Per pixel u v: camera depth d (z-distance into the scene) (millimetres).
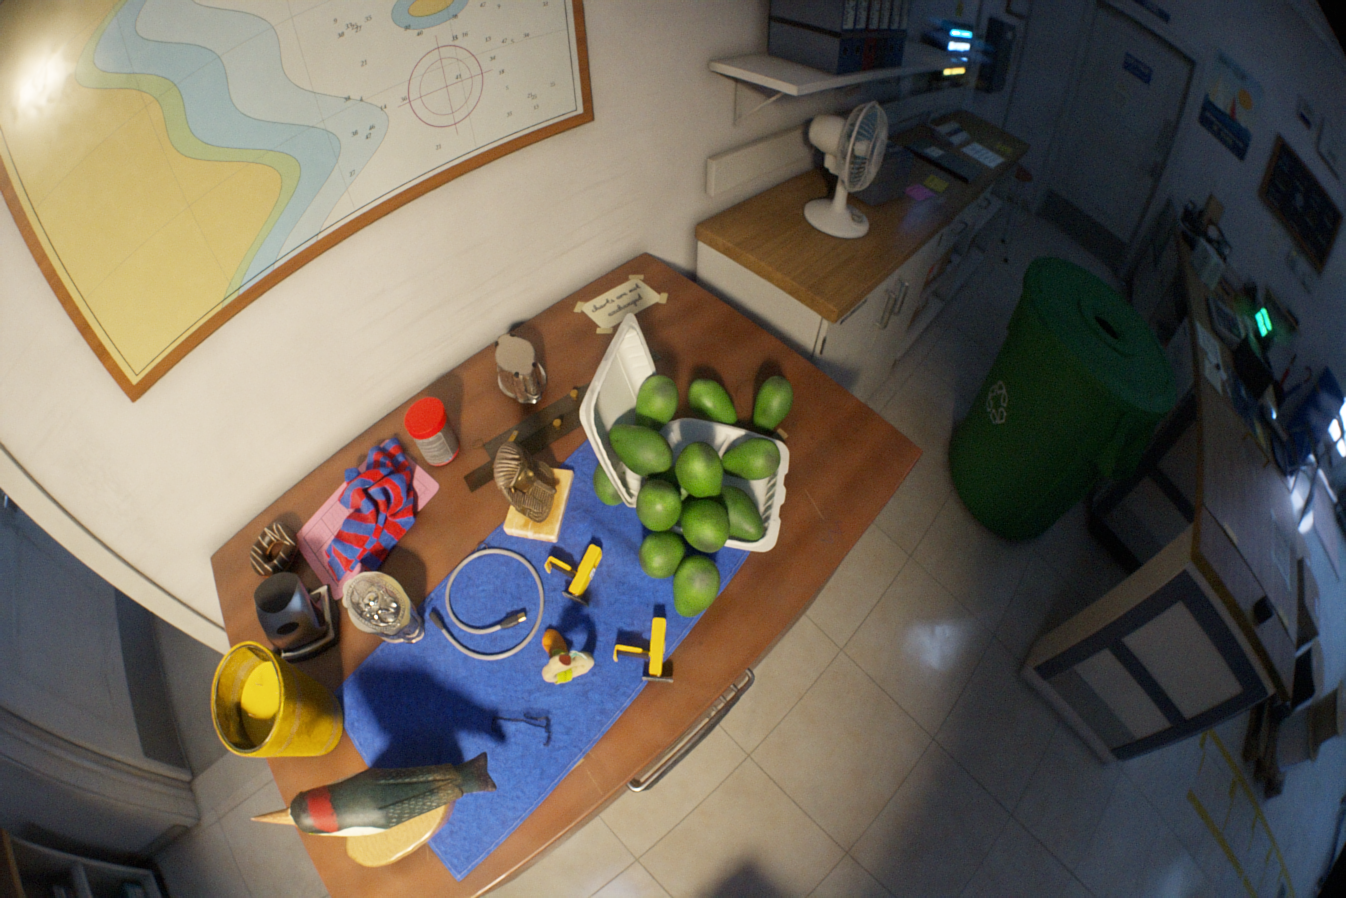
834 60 886
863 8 816
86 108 252
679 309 1074
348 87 536
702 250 1308
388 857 454
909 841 1102
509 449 729
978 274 2599
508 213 899
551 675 607
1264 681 394
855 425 875
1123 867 766
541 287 1072
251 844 1102
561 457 872
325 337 776
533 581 742
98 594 1228
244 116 451
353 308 787
